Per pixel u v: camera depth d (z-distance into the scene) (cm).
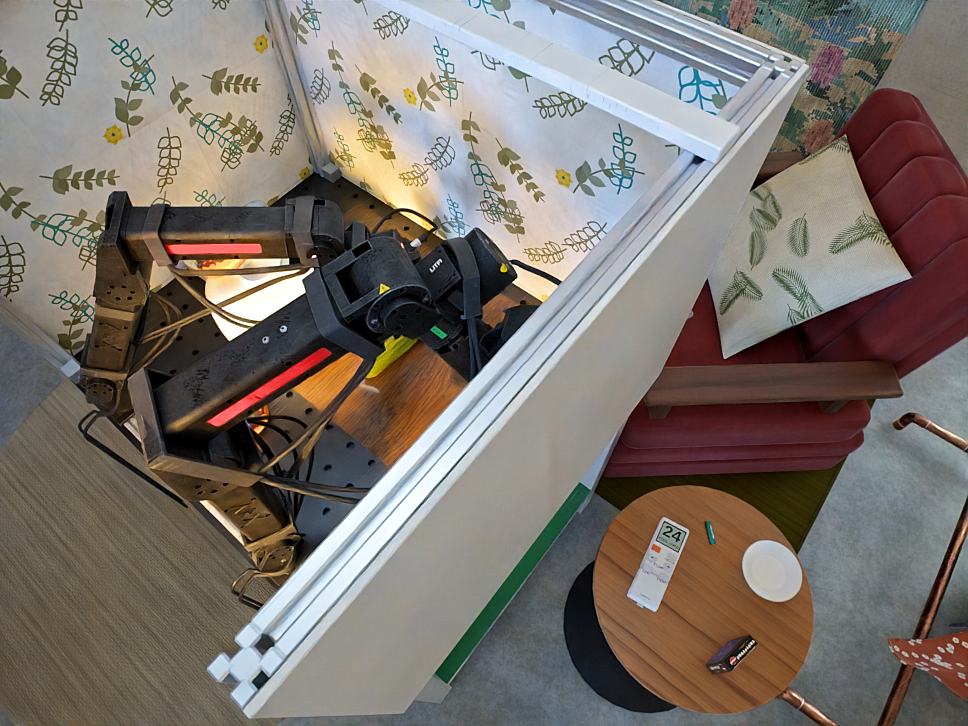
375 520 35.0
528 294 116.6
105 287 73.0
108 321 81.0
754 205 151.9
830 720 138.1
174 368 109.0
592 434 76.3
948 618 156.7
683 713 146.8
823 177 141.1
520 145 89.3
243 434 60.7
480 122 91.5
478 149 96.3
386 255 51.1
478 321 59.7
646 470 166.1
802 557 165.5
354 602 32.6
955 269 115.0
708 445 148.8
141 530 170.4
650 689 101.9
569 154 84.1
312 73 112.3
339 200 129.9
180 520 171.9
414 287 50.2
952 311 118.1
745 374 131.5
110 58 87.7
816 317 152.6
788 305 138.4
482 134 93.1
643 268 45.1
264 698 29.8
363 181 128.9
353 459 99.8
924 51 184.6
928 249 122.0
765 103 52.8
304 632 31.3
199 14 94.7
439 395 105.6
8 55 77.4
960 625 154.0
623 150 77.3
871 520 170.5
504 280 55.5
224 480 56.0
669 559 110.8
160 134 100.7
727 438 145.3
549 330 41.6
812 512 171.2
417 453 36.4
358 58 99.9
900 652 108.9
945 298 117.4
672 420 141.2
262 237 72.5
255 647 31.2
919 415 177.3
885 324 130.9
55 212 93.7
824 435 145.7
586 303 41.9
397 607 41.8
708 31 58.6
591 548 167.6
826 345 151.5
